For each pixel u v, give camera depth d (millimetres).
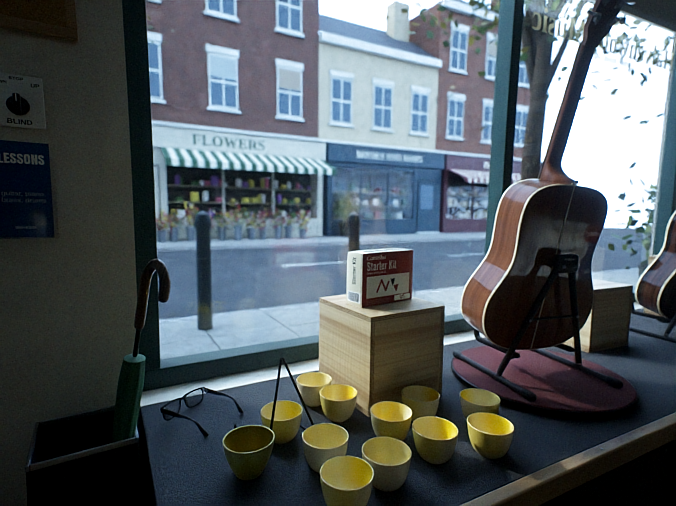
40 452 981
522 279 1187
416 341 1123
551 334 1287
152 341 1191
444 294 4816
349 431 990
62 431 998
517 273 1175
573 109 1161
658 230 2608
